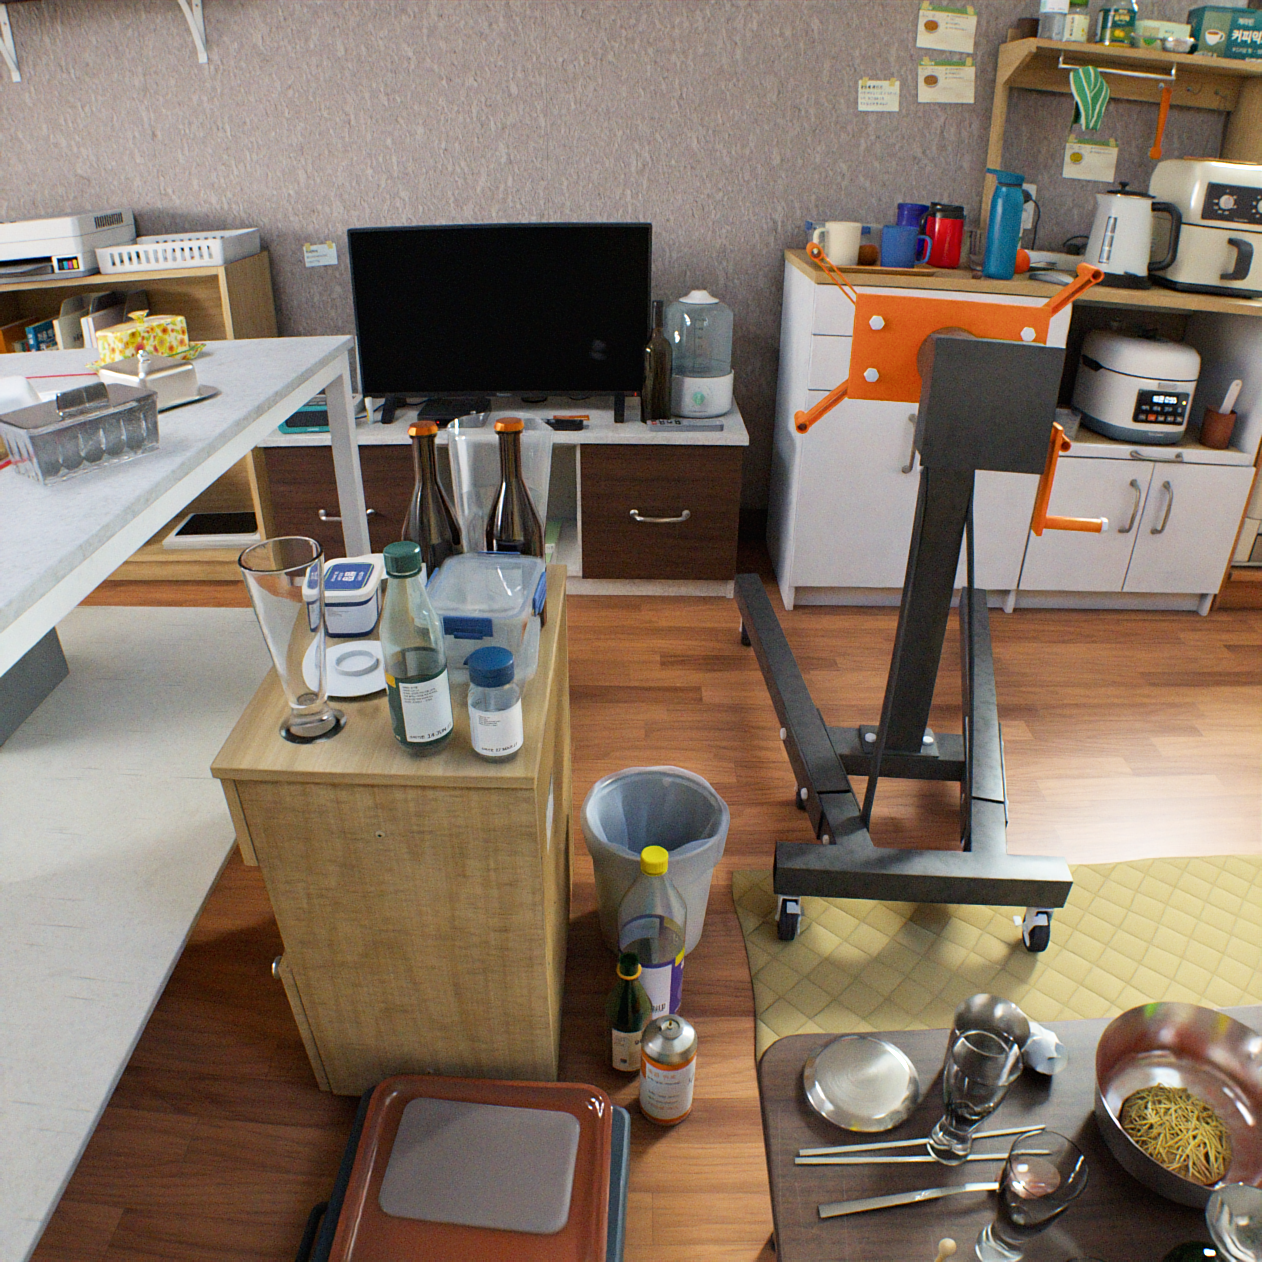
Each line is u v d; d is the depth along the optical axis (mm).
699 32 2086
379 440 2186
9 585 721
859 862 1343
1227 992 1264
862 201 2281
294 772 846
